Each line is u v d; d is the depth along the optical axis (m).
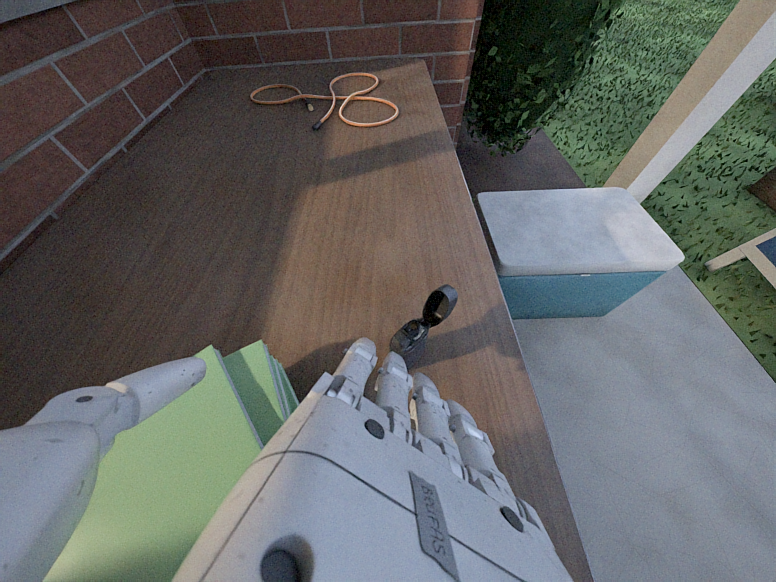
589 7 1.021
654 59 2.638
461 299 0.263
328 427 0.054
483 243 0.305
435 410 0.109
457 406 0.132
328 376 0.081
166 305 0.275
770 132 1.762
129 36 0.522
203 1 0.636
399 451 0.061
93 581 0.116
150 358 0.242
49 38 0.392
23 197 0.361
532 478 0.179
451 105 0.837
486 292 0.267
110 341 0.253
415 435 0.079
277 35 0.692
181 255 0.316
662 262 0.749
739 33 0.714
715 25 3.371
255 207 0.363
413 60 0.696
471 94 1.485
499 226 0.853
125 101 0.512
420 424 0.102
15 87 0.353
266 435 0.158
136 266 0.309
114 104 0.490
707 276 1.102
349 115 0.518
